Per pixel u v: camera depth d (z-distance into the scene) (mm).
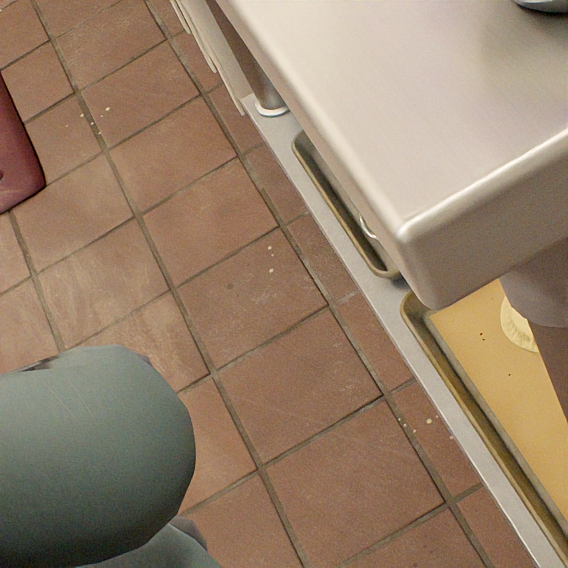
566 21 412
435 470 1433
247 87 1585
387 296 1276
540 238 404
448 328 1222
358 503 1440
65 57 2140
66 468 97
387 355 1547
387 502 1428
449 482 1417
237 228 1763
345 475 1468
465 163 391
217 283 1714
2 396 98
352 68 435
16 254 1890
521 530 1078
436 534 1384
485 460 1129
